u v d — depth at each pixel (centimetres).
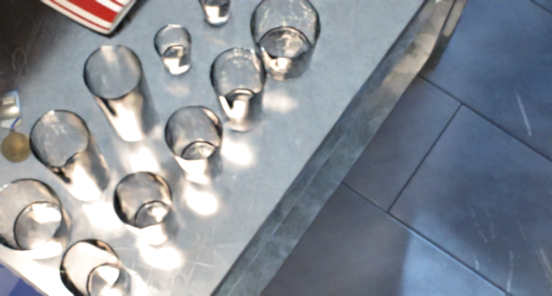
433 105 208.9
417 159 205.5
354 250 200.1
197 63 115.5
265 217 110.3
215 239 109.6
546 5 215.5
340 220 201.8
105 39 116.4
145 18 117.1
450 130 207.3
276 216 153.6
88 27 116.8
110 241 109.5
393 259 199.6
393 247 200.3
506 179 204.3
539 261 199.5
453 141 206.7
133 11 117.4
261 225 110.2
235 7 117.5
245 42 116.3
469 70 211.1
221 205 110.7
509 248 200.2
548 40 213.2
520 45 212.8
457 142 206.6
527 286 198.0
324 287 197.9
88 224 110.1
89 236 109.7
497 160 205.5
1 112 113.4
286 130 113.2
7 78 115.0
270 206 110.7
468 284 198.1
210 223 110.1
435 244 200.6
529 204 202.8
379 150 206.1
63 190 111.2
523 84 210.3
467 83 210.3
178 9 117.5
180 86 114.7
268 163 112.1
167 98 114.3
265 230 153.0
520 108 208.7
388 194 203.4
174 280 108.3
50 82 114.8
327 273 198.7
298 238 190.6
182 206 110.7
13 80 114.9
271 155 112.3
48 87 114.7
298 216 191.9
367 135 196.5
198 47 116.1
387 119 208.0
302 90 114.6
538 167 205.0
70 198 110.9
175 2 117.7
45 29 116.7
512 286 198.0
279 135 113.0
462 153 205.9
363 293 197.6
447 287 198.0
